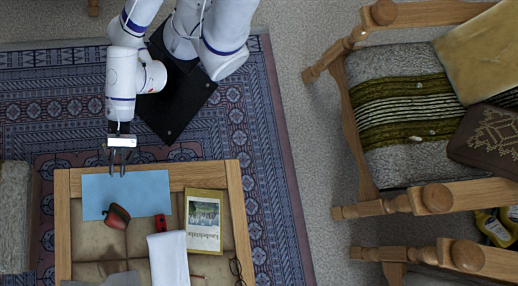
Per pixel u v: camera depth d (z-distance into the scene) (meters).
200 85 1.894
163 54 1.554
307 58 1.978
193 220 1.174
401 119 1.427
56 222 1.164
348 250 1.747
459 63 1.419
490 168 1.312
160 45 1.433
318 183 1.818
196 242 1.158
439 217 1.803
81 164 1.784
